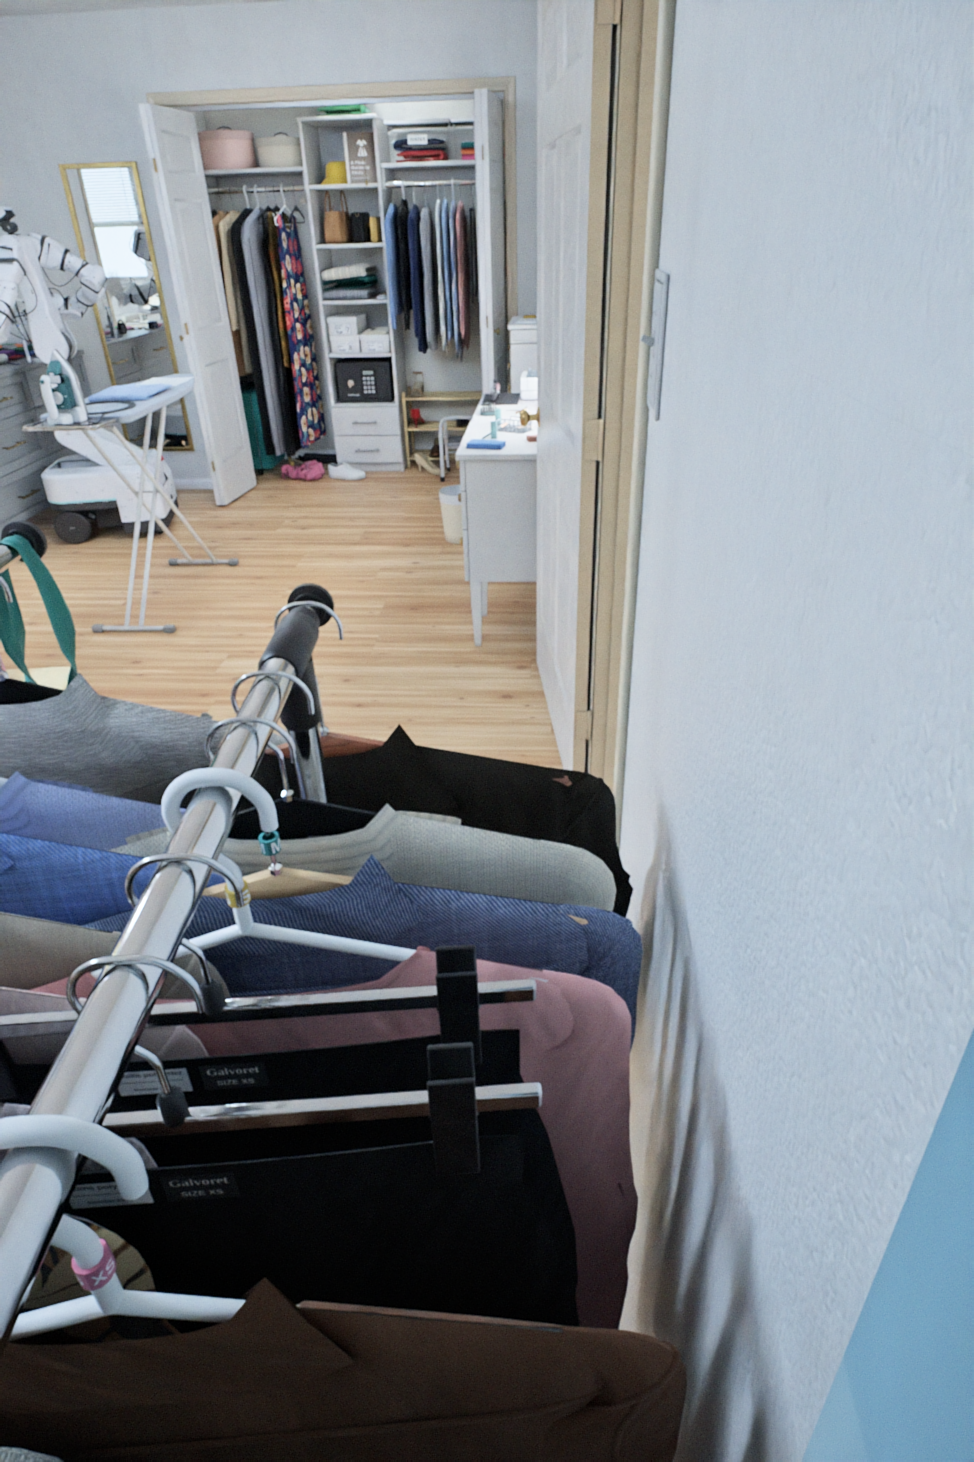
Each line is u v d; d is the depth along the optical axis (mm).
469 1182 429
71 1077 293
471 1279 473
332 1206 432
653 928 839
